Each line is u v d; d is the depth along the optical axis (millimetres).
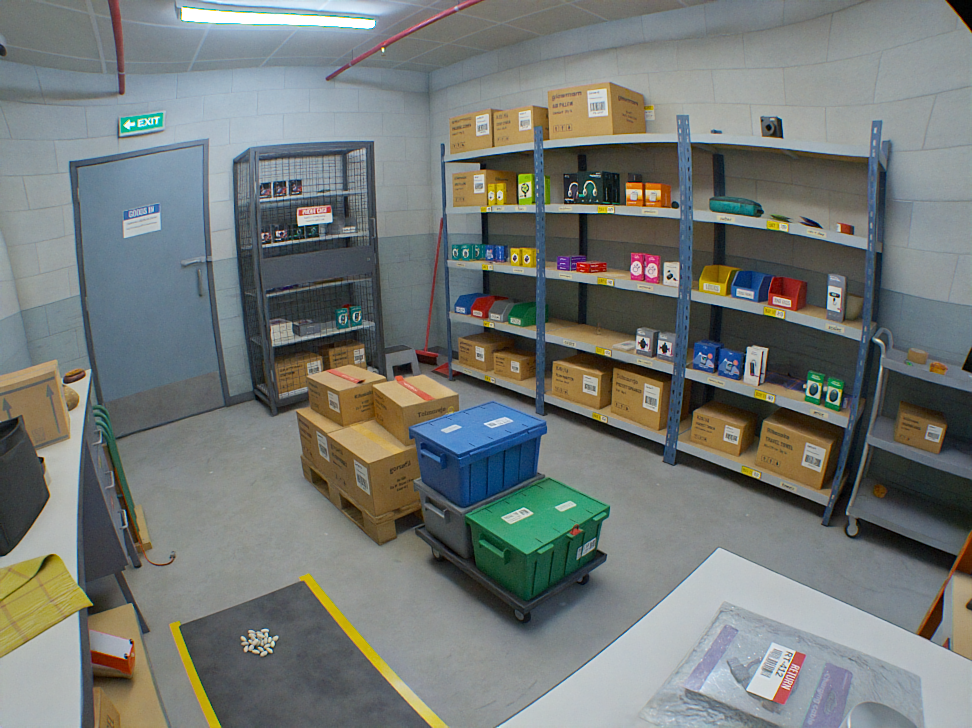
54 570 543
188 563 1978
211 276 3447
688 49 2240
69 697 364
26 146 2255
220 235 3407
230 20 1984
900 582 1556
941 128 1472
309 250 3910
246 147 3299
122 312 3053
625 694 423
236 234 3458
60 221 2522
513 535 1622
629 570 1948
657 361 2669
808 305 2202
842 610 464
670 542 2097
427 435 1813
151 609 1664
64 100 2305
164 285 3223
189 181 3096
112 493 1664
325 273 3523
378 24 2637
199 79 2827
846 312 1907
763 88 2004
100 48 2091
